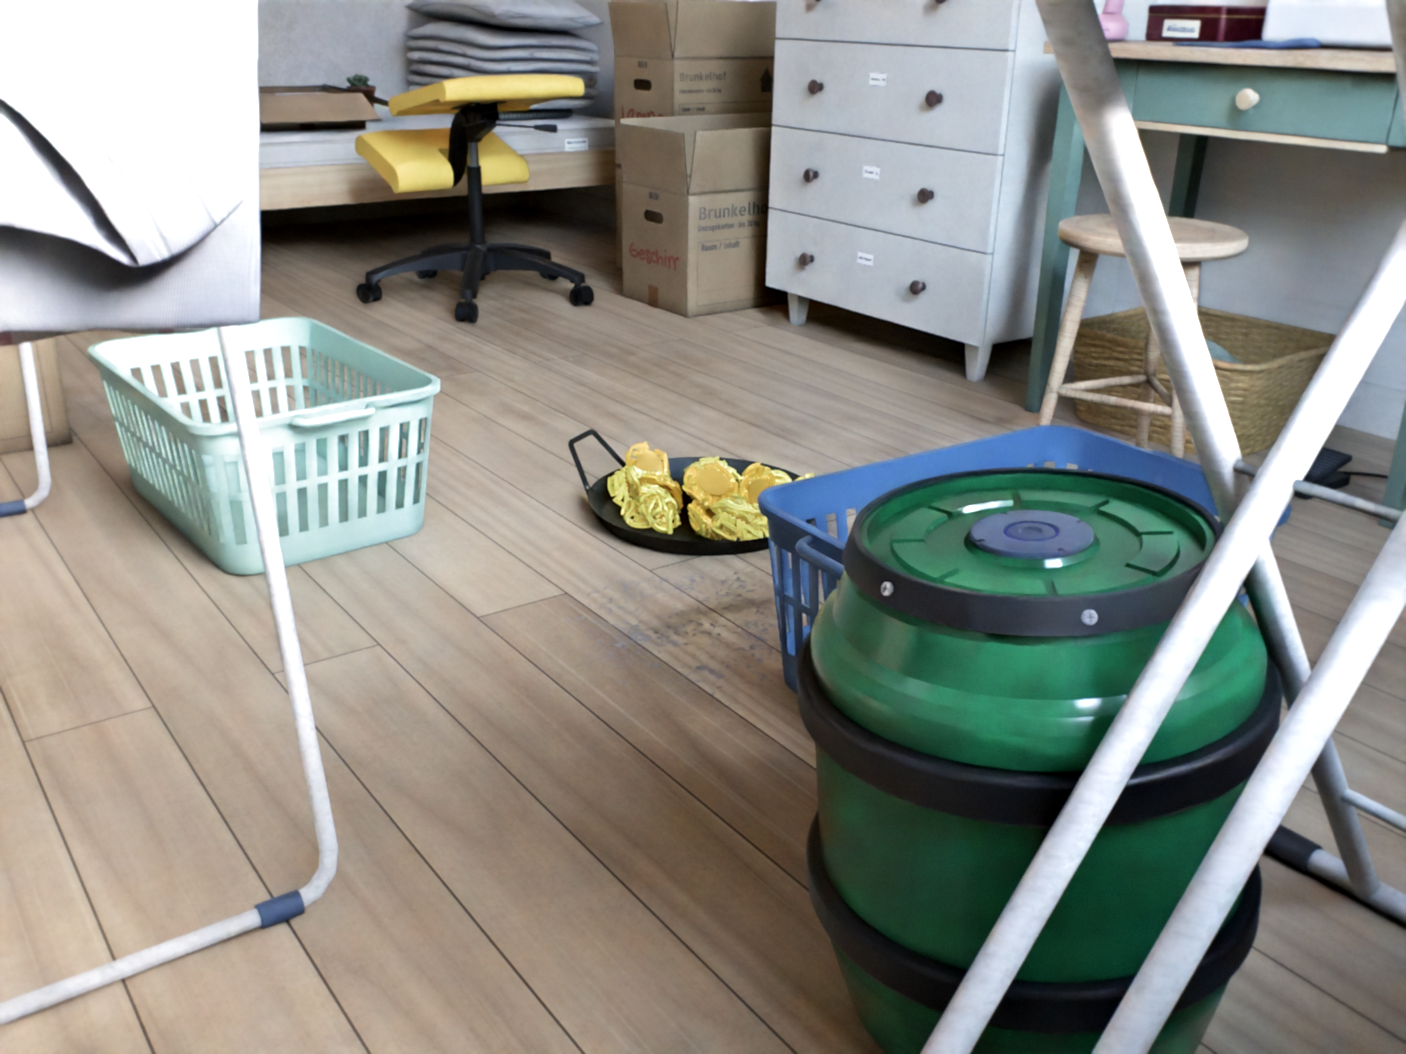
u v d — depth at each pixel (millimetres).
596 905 1222
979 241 2774
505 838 1317
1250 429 2448
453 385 2843
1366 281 2592
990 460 1774
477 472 2327
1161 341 745
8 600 1807
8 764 1426
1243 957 952
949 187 2811
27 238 767
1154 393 2515
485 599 1838
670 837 1323
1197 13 2464
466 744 1481
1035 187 2782
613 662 1670
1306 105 2122
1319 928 1210
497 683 1614
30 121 712
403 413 1941
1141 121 2379
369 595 1843
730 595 1865
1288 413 2519
